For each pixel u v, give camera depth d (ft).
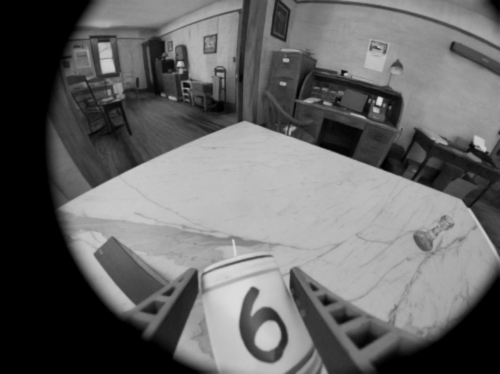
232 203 1.086
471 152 3.656
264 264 0.199
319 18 5.535
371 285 0.618
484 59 2.804
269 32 4.975
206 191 1.130
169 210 0.867
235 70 8.813
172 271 0.530
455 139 4.751
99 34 6.517
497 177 2.734
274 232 0.928
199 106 10.689
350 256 0.805
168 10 7.205
